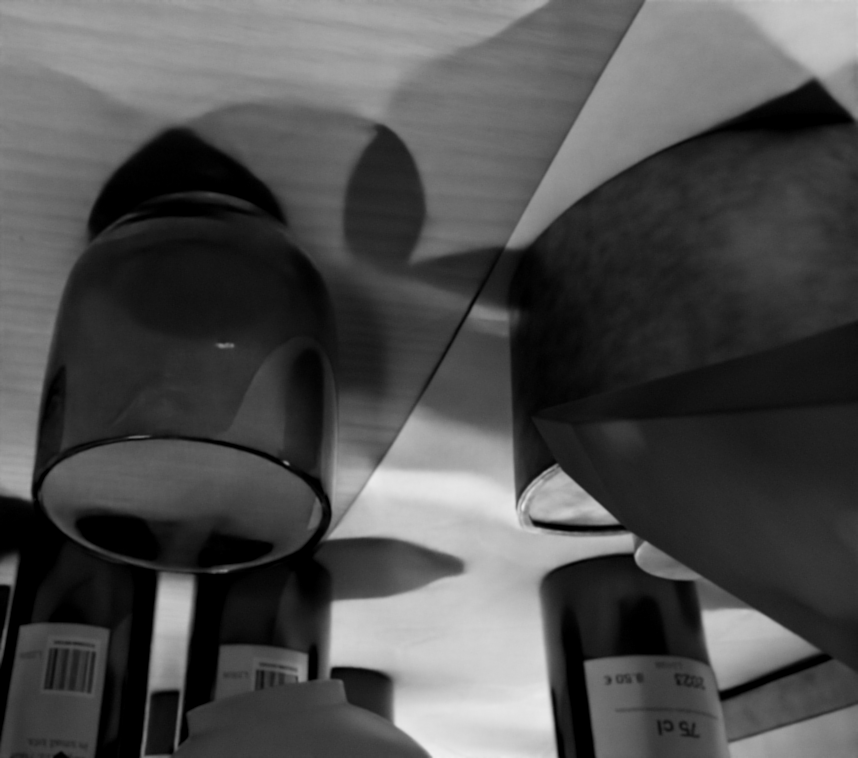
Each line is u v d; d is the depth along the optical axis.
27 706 0.385
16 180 0.235
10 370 0.314
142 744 0.408
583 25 0.188
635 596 0.408
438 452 0.347
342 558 0.443
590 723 0.397
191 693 0.418
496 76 0.200
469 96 0.205
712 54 0.192
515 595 0.474
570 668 0.415
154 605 0.435
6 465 0.377
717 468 0.080
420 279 0.261
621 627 0.404
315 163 0.225
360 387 0.312
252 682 0.403
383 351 0.293
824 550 0.074
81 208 0.243
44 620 0.402
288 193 0.234
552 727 0.426
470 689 0.639
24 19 0.194
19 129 0.220
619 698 0.392
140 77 0.205
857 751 0.490
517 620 0.508
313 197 0.235
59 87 0.209
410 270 0.258
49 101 0.213
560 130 0.212
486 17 0.188
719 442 0.076
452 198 0.233
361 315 0.277
